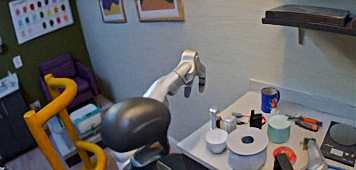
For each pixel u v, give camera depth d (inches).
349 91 30.68
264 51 42.46
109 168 83.33
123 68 97.66
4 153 87.67
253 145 27.69
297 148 29.72
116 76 108.03
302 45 35.36
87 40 123.06
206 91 61.46
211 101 61.52
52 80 64.23
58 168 46.87
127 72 96.02
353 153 23.77
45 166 87.46
